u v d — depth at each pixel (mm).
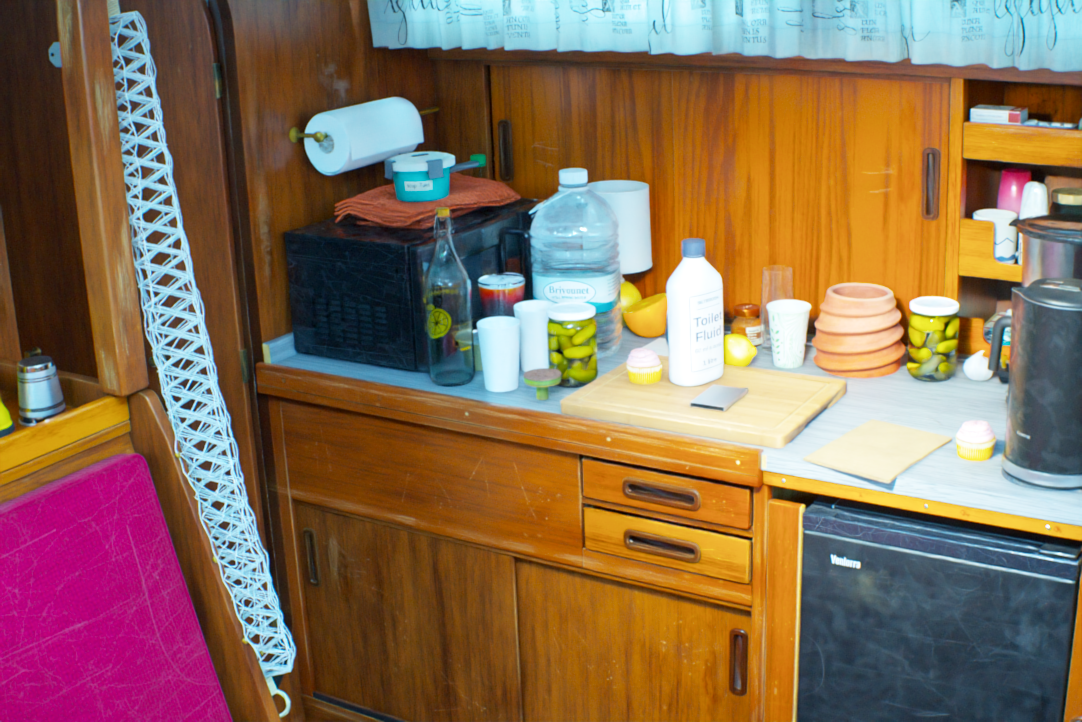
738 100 2758
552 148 3031
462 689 2766
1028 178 2644
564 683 2643
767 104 2728
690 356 2464
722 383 2497
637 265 2851
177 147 2693
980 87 2615
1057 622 2055
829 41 2369
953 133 2541
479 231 2736
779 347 2623
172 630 2028
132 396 2062
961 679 2167
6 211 2885
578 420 2399
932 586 2151
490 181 2896
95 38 1888
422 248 2595
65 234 2847
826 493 2202
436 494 2642
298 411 2773
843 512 2232
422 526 2683
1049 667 2081
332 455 2757
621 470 2396
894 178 2634
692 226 2889
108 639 1926
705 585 2380
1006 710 2139
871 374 2554
